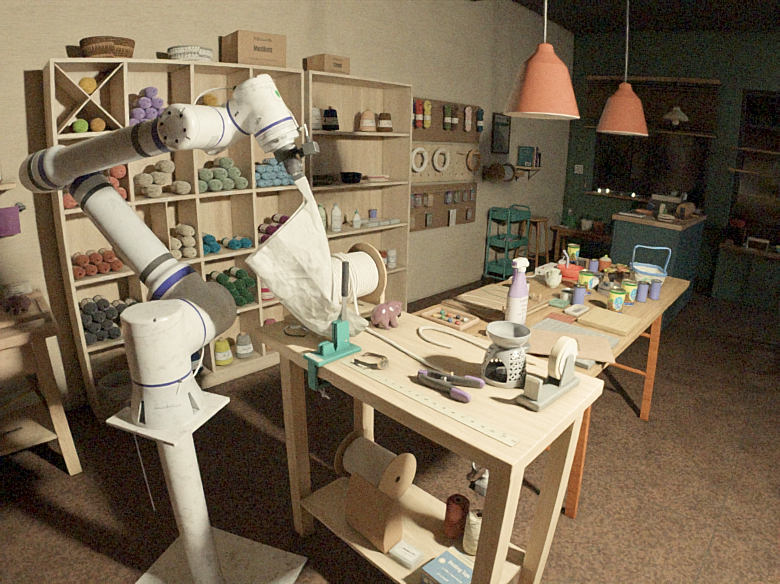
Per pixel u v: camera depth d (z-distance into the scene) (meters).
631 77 5.077
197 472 1.257
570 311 1.921
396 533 1.396
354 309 1.544
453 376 1.102
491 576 1.006
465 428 0.934
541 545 1.267
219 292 1.313
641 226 3.641
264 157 2.938
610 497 1.870
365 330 1.422
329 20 3.011
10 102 1.844
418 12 3.559
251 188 2.632
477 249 4.928
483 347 1.302
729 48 4.220
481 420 0.962
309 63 2.886
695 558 1.486
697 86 4.670
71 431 2.211
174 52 2.186
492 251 5.151
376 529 1.382
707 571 1.417
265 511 1.806
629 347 3.402
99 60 1.862
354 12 3.134
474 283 4.961
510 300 1.715
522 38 4.678
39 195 2.063
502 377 1.122
